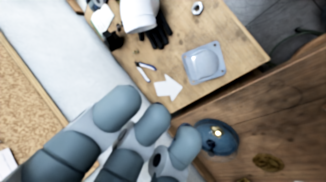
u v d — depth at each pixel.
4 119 0.275
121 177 0.070
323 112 0.313
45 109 0.330
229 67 0.367
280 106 0.354
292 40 0.886
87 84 0.457
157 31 0.427
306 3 0.793
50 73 0.396
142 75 0.548
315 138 0.340
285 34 0.893
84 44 0.548
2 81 0.305
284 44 0.915
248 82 0.382
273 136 0.393
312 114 0.325
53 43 0.456
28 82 0.337
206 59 0.350
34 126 0.299
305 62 0.296
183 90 0.479
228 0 0.984
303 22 0.829
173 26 0.407
